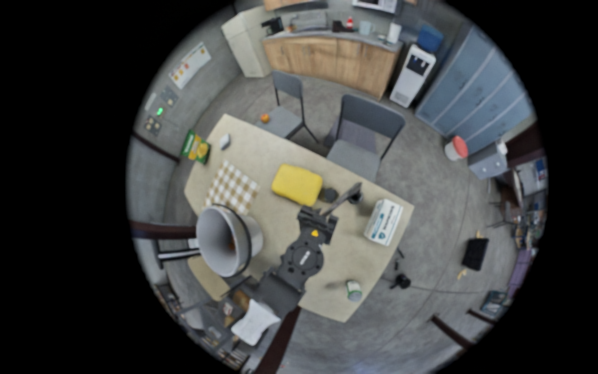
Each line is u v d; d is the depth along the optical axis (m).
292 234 0.568
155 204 0.812
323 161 0.643
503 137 0.793
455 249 1.211
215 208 0.343
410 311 1.027
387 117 0.642
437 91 1.018
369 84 1.417
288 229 0.572
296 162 0.640
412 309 1.033
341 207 0.598
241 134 0.679
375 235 0.478
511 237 1.100
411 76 1.107
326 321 1.021
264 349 0.698
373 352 0.797
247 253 0.391
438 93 1.032
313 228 0.263
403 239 1.264
